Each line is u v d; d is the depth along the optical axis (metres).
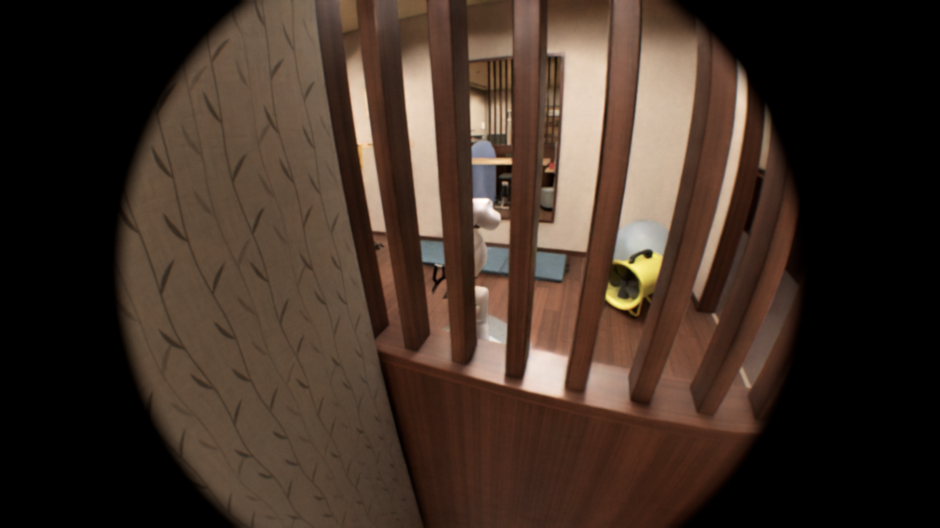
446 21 0.330
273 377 0.364
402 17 2.772
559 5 2.304
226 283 0.296
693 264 0.344
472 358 0.577
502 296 2.551
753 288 0.327
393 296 2.631
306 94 0.355
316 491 0.451
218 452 0.294
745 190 1.741
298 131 0.354
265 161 0.320
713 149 0.287
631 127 0.311
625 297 2.247
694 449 0.438
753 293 0.328
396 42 0.403
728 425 0.396
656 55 2.207
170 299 0.244
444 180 0.420
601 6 2.192
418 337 0.594
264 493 0.354
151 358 0.228
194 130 0.243
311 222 0.396
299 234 0.380
